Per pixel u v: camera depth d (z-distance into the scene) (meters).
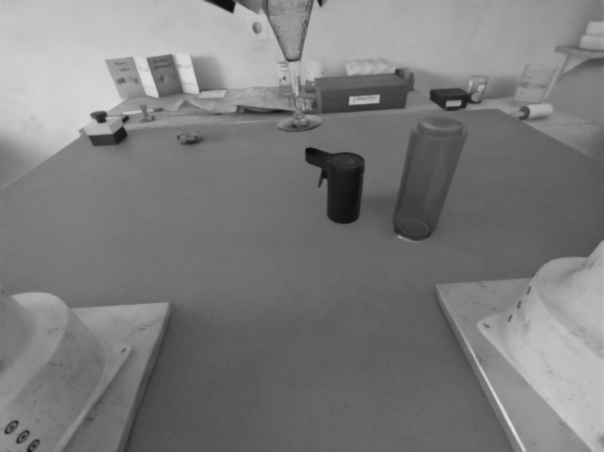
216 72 1.247
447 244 0.431
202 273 0.405
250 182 0.599
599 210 0.480
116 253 0.445
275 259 0.421
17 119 1.337
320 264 0.409
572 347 0.221
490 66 1.275
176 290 0.383
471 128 0.779
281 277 0.393
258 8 0.321
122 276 0.406
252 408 0.269
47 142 1.411
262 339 0.323
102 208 0.545
